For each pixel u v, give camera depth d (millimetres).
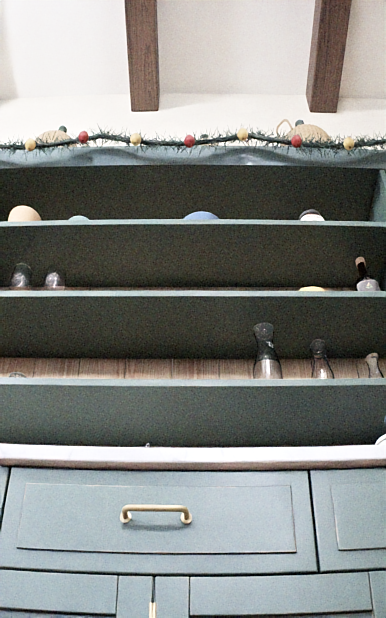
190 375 1964
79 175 2233
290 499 1156
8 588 1048
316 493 1168
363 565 1075
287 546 1098
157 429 1749
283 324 1897
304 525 1127
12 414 1711
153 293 1826
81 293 1826
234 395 1646
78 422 1731
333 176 2231
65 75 2983
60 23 2803
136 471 1199
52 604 1033
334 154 2150
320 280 2178
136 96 2891
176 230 2036
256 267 2140
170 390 1632
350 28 2811
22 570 1077
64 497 1158
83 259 2118
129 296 1821
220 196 2296
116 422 1729
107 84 3020
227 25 2819
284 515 1136
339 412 1698
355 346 1963
